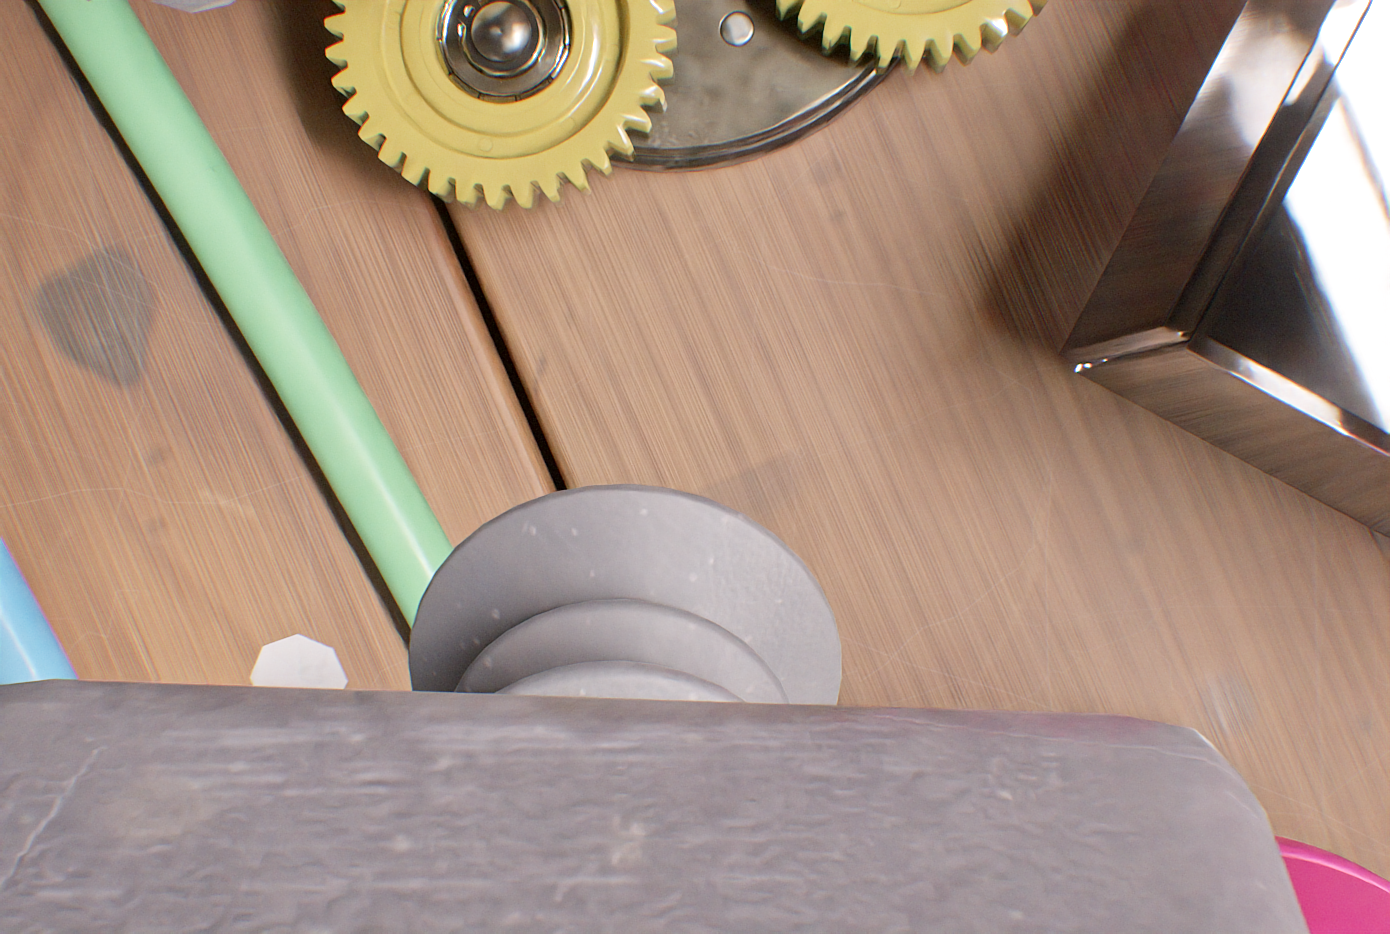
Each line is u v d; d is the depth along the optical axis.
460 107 0.268
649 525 0.107
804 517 0.291
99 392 0.295
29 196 0.295
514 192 0.265
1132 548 0.289
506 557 0.108
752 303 0.291
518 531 0.108
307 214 0.293
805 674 0.112
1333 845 0.289
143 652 0.296
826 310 0.290
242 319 0.284
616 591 0.107
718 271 0.291
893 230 0.290
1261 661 0.289
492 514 0.293
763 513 0.291
